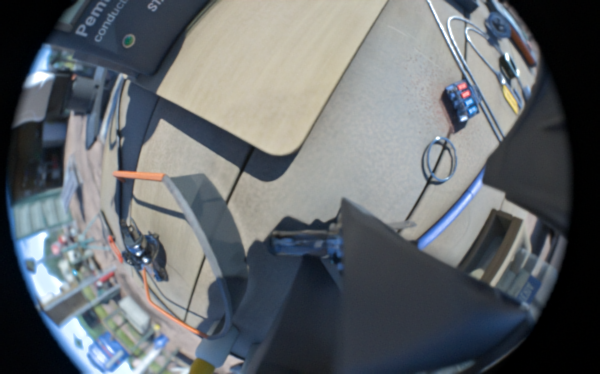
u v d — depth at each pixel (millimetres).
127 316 1150
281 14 76
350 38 73
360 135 98
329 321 62
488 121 73
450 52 71
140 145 128
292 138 86
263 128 88
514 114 57
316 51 77
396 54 84
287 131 86
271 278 121
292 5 73
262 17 78
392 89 89
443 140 87
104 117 338
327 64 78
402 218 99
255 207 114
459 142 84
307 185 107
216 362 86
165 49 84
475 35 53
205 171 117
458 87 67
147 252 112
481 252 80
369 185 101
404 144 93
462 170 86
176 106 115
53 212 1090
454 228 92
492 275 51
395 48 83
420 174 94
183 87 92
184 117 115
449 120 84
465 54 68
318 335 54
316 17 73
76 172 1262
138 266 97
